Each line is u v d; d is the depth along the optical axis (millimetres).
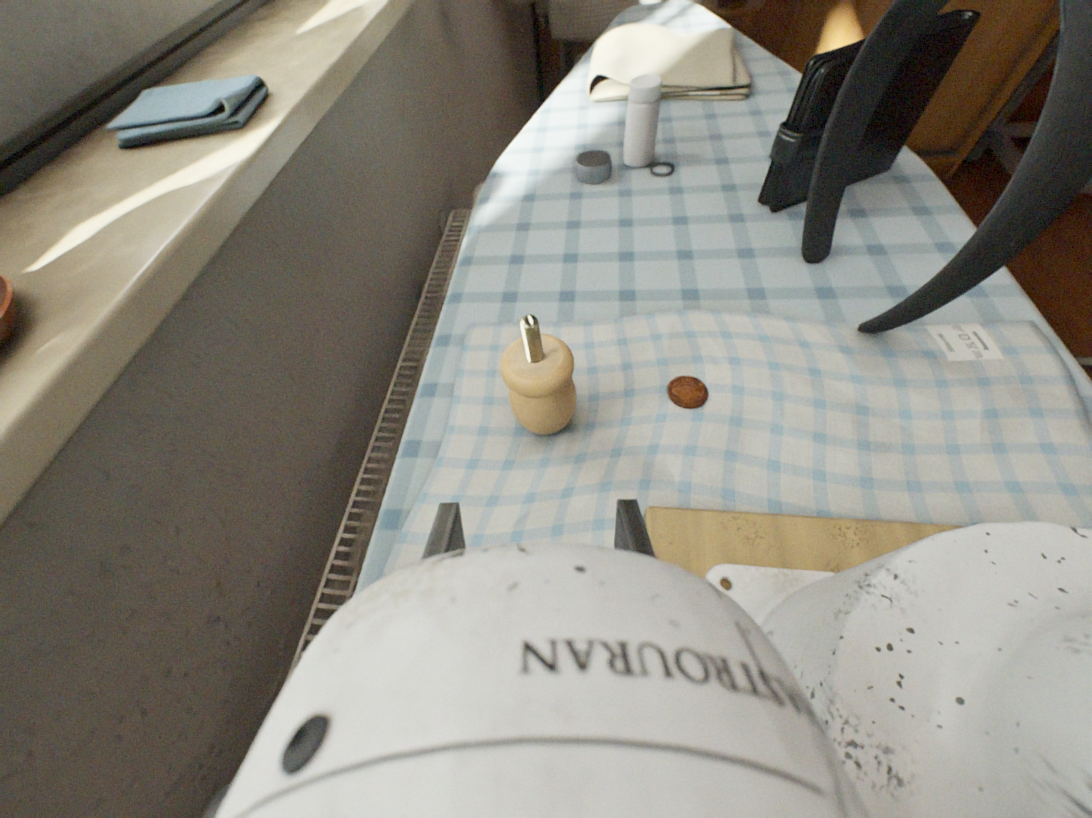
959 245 277
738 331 256
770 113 397
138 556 229
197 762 267
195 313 257
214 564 275
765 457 212
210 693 275
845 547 174
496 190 380
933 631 95
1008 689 79
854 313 256
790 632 125
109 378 191
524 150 414
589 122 429
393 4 435
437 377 268
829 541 176
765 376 237
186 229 226
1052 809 65
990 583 98
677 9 576
